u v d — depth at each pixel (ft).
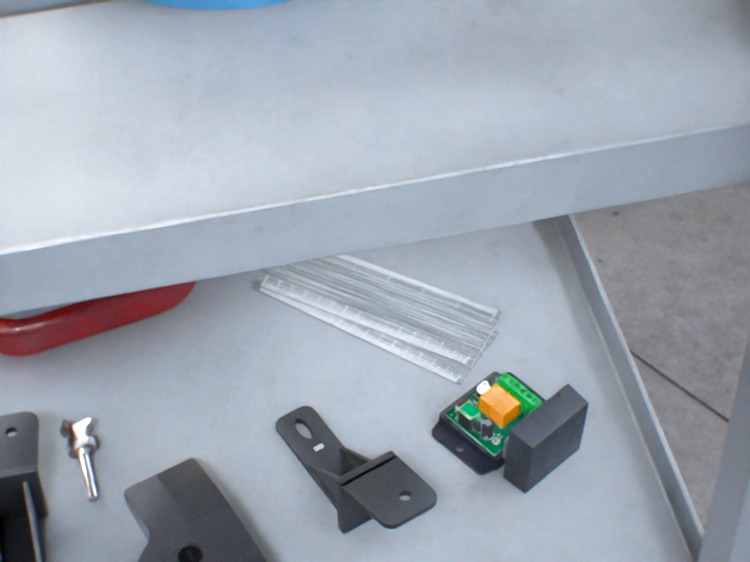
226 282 4.080
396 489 3.525
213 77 2.665
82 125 2.605
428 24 2.732
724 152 2.480
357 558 3.613
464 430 3.771
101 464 3.767
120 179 2.535
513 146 2.565
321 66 2.676
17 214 2.495
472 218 2.466
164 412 3.850
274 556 3.619
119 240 2.347
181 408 3.856
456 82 2.651
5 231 2.475
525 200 2.463
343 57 2.688
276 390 3.883
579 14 2.742
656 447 3.708
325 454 3.755
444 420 3.793
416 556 3.614
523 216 2.486
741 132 2.458
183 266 2.409
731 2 2.754
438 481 3.728
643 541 3.629
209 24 2.739
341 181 2.526
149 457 3.777
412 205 2.420
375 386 3.886
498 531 3.649
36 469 3.569
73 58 2.695
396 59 2.684
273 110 2.619
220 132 2.592
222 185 2.525
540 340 3.960
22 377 3.916
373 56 2.689
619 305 8.433
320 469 3.688
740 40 2.699
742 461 2.930
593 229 8.739
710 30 2.715
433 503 3.505
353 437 3.802
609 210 8.816
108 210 2.498
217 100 2.634
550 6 2.754
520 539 3.636
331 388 3.885
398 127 2.593
